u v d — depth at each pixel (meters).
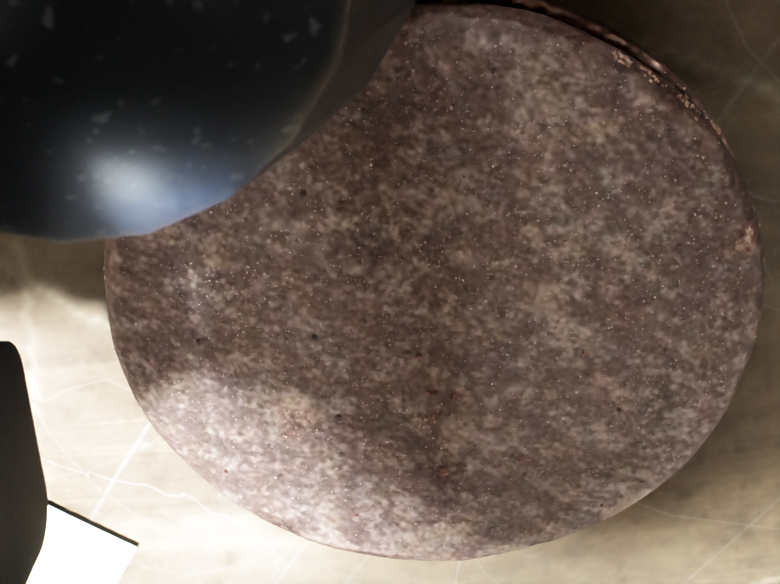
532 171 0.112
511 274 0.118
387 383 0.125
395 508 0.134
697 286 0.118
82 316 0.140
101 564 0.159
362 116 0.111
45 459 0.152
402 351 0.123
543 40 0.106
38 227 0.051
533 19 0.107
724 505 0.148
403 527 0.135
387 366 0.124
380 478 0.132
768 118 0.122
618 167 0.112
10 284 0.139
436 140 0.111
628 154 0.111
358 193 0.115
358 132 0.111
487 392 0.125
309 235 0.117
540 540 0.135
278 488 0.133
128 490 0.153
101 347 0.142
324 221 0.116
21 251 0.136
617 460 0.129
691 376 0.123
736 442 0.143
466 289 0.119
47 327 0.141
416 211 0.115
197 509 0.154
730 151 0.120
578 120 0.110
